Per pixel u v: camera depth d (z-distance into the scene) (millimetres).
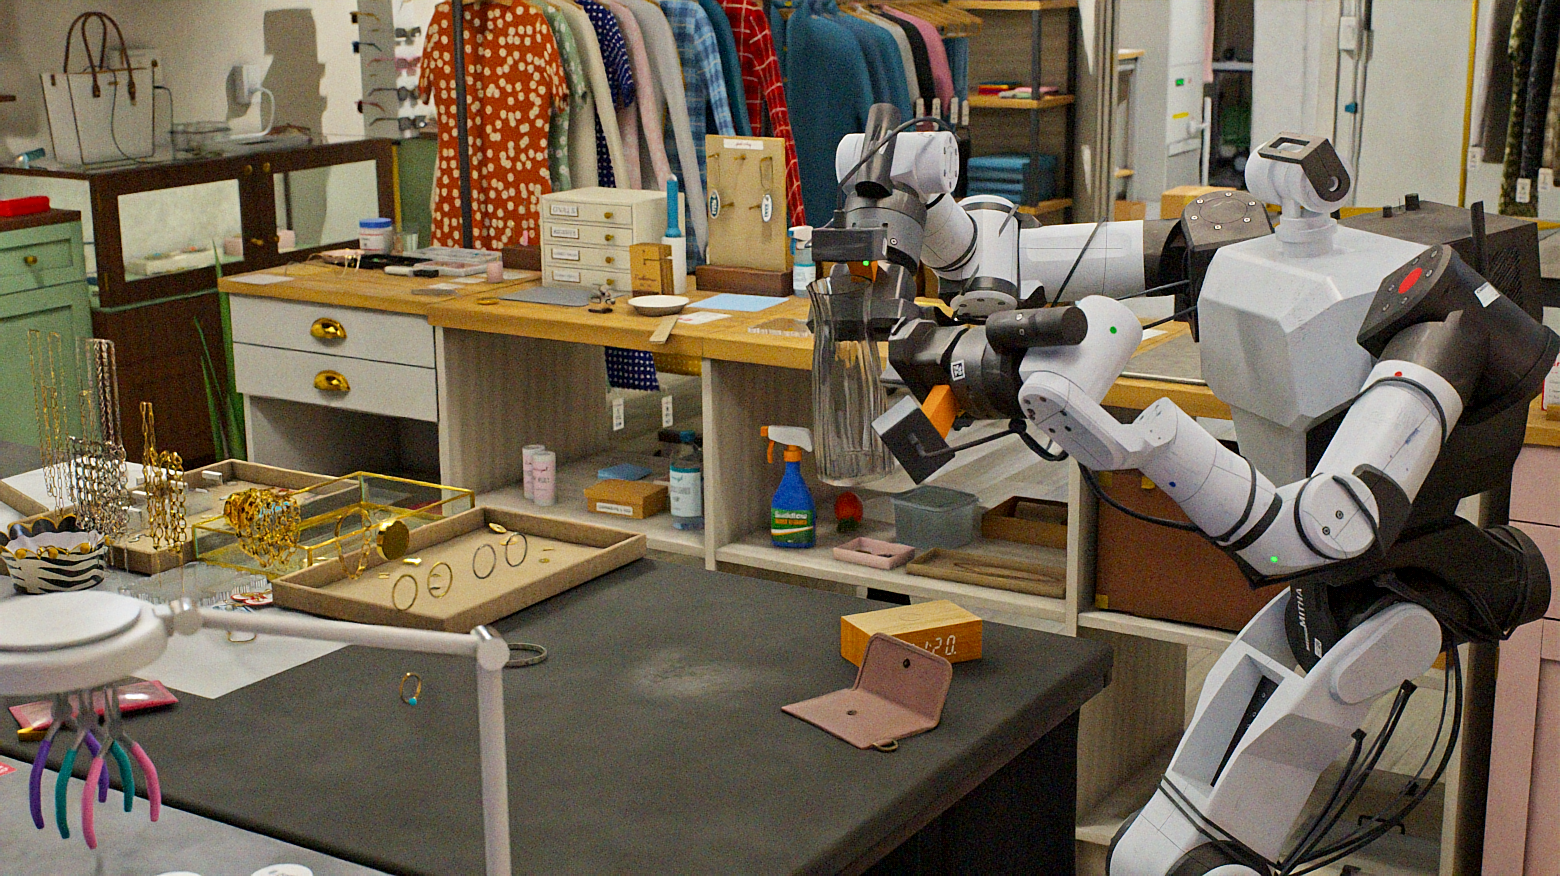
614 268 4093
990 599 3477
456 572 2306
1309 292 2059
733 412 3765
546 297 4055
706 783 1739
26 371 5698
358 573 2306
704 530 3890
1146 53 12222
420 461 4818
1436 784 3641
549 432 4335
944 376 1920
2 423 5651
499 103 4923
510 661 2020
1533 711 3043
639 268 3971
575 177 5023
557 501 4101
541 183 4905
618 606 2199
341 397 4243
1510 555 2249
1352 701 2198
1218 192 2374
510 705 1920
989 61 8723
